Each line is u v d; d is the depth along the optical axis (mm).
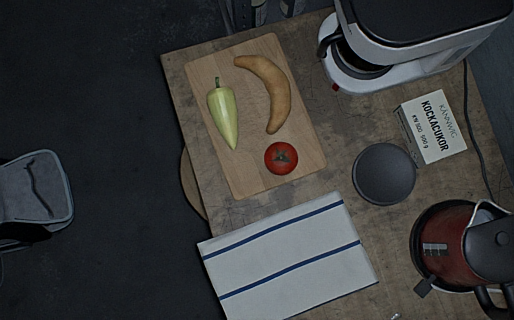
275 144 1136
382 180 1118
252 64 1167
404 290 1164
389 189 1116
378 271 1168
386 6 905
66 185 1659
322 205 1180
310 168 1177
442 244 1036
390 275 1168
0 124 1954
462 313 1159
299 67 1218
